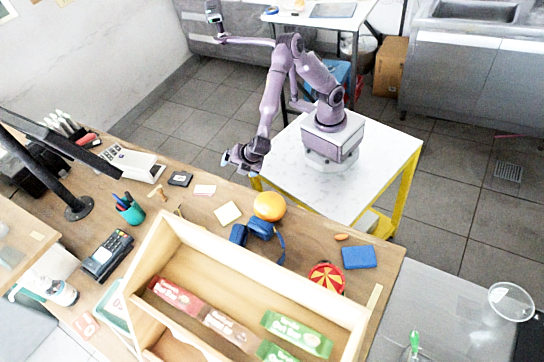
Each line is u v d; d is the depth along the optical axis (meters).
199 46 3.381
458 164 2.226
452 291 0.939
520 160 2.160
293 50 0.914
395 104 2.699
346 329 0.543
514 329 0.855
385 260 0.978
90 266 1.086
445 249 1.881
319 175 1.363
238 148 0.975
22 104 2.351
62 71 2.511
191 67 3.630
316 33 3.241
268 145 0.898
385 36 2.940
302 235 1.079
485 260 1.803
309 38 3.145
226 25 2.991
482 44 1.876
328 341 0.528
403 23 2.712
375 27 2.928
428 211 2.048
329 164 1.331
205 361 0.699
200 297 0.621
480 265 1.791
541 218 1.895
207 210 1.211
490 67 1.976
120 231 1.174
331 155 1.302
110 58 2.806
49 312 2.012
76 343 1.912
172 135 2.951
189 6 3.056
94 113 2.837
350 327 0.526
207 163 2.652
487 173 2.143
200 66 3.610
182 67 3.520
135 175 1.341
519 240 1.838
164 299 0.614
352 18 1.796
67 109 2.632
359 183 1.303
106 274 1.093
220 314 0.575
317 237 1.065
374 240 1.024
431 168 2.244
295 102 1.410
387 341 0.889
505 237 1.863
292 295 0.565
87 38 2.593
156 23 3.085
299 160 1.434
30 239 1.032
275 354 0.519
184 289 0.620
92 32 2.611
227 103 3.106
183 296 0.606
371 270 0.967
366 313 0.454
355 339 0.446
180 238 0.689
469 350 0.844
